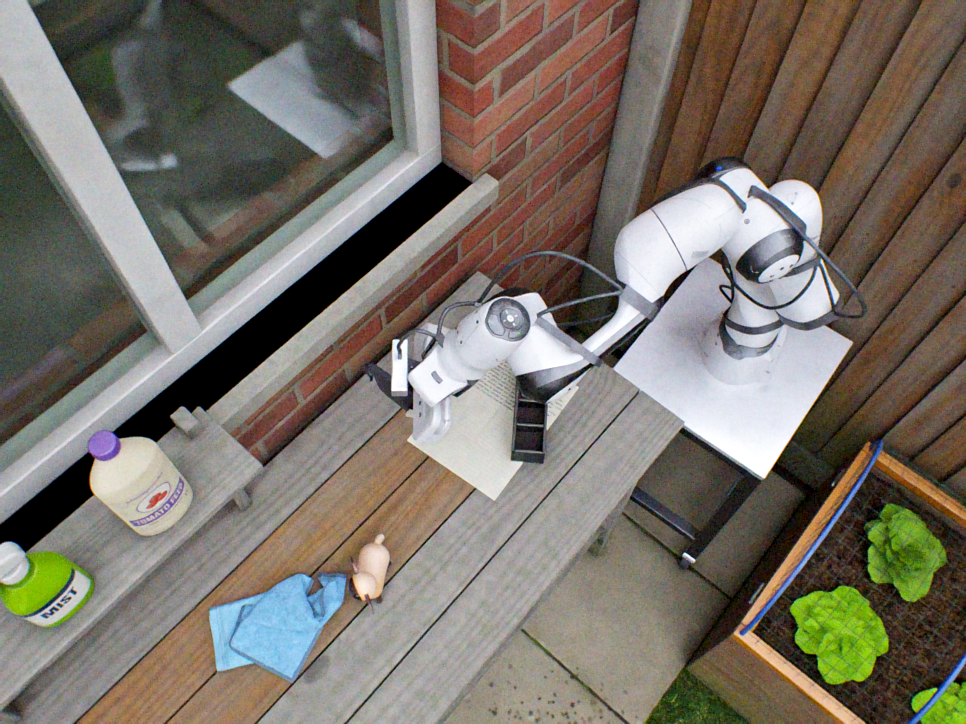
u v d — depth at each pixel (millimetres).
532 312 1249
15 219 2157
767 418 1821
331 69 2296
